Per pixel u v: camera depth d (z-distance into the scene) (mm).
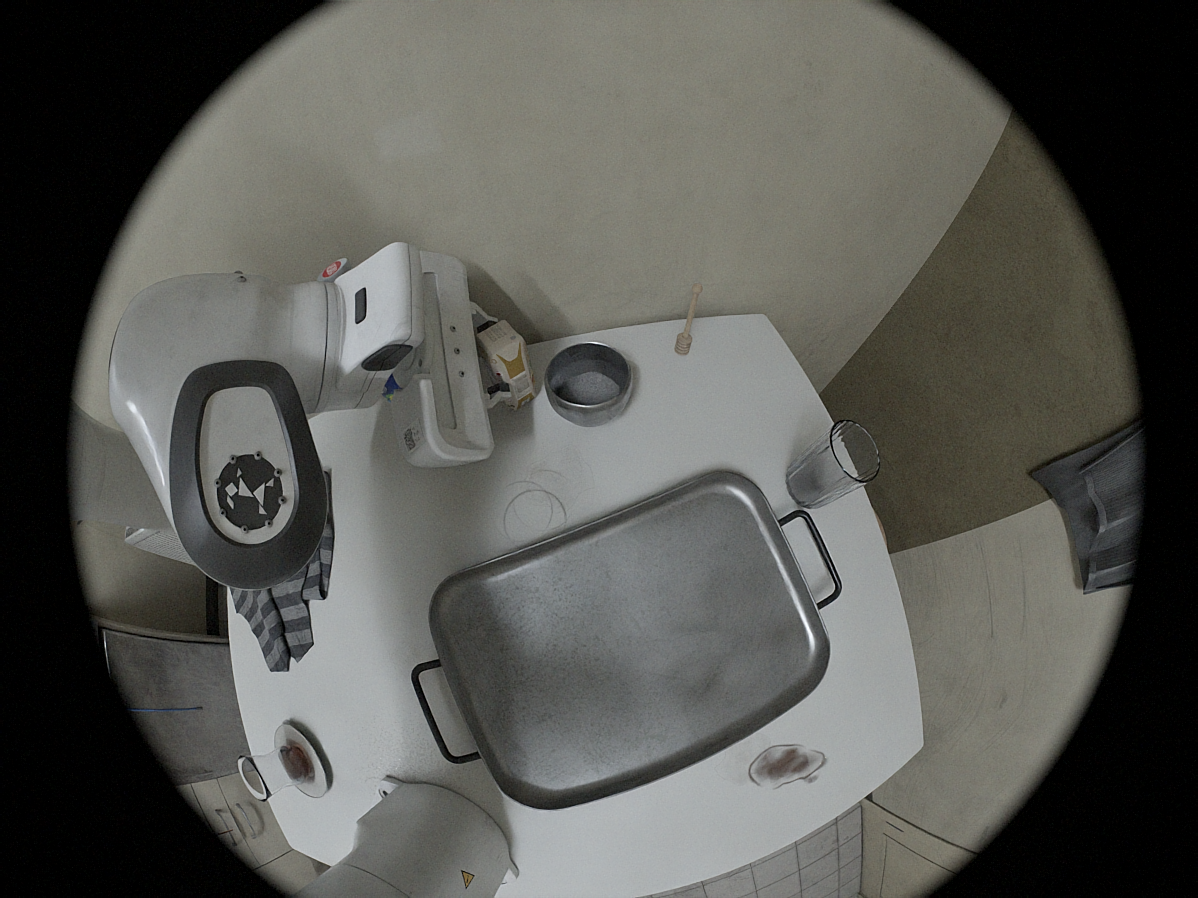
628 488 328
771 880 417
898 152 170
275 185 108
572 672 253
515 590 283
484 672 249
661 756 216
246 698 182
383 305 126
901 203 244
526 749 218
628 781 199
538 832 175
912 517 547
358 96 86
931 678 431
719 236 317
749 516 313
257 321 84
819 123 165
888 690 223
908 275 389
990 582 315
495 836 161
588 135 186
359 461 337
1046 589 175
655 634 268
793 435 356
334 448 345
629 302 398
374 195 172
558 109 158
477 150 174
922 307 403
